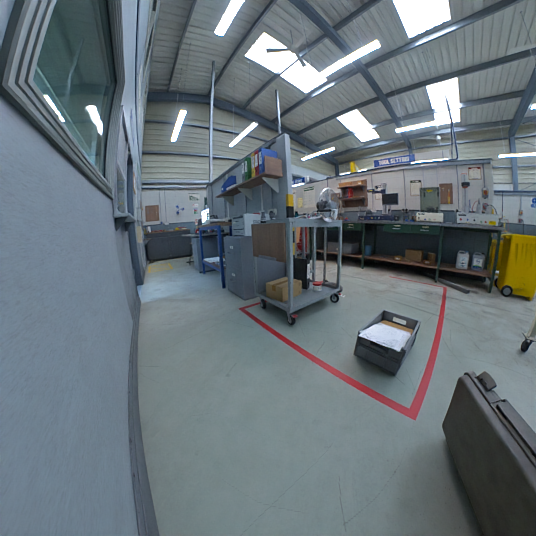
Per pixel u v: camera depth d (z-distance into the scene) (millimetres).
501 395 335
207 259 3050
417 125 2870
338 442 465
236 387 806
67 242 372
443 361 704
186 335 1285
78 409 217
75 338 326
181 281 2777
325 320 1450
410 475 257
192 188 5591
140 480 255
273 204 2279
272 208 2278
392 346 703
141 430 483
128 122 1391
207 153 5644
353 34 2189
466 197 1625
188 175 5443
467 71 1714
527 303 841
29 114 128
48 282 255
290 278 1306
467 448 180
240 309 1756
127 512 140
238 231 2057
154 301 1944
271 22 2207
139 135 2996
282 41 2770
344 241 3853
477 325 881
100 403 321
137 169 3092
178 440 479
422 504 164
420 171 2325
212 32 2356
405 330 933
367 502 226
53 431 123
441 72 2202
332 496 271
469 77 1867
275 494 301
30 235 199
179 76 3710
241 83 4554
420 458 296
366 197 3345
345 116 5753
